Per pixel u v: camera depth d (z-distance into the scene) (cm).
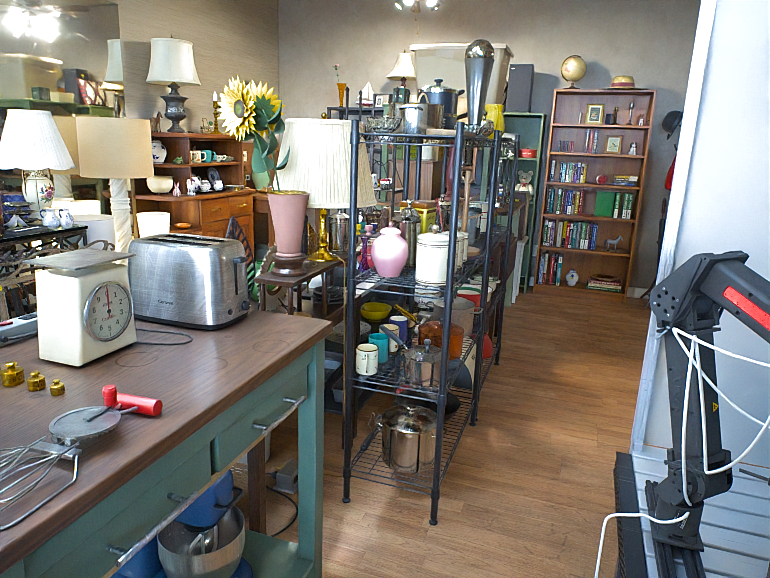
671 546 87.0
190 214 432.1
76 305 103.0
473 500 213.8
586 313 462.4
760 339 105.6
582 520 204.5
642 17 468.0
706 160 102.2
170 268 126.8
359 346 204.1
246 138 167.3
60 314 104.6
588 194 510.5
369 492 216.4
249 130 165.7
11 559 60.7
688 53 462.9
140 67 406.4
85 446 79.6
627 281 490.4
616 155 471.8
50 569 69.5
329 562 179.7
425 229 229.1
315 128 183.7
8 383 96.8
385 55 545.7
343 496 210.0
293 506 206.5
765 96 97.0
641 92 457.8
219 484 127.0
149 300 130.7
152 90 420.3
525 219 477.9
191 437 92.7
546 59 499.3
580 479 229.8
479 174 444.5
